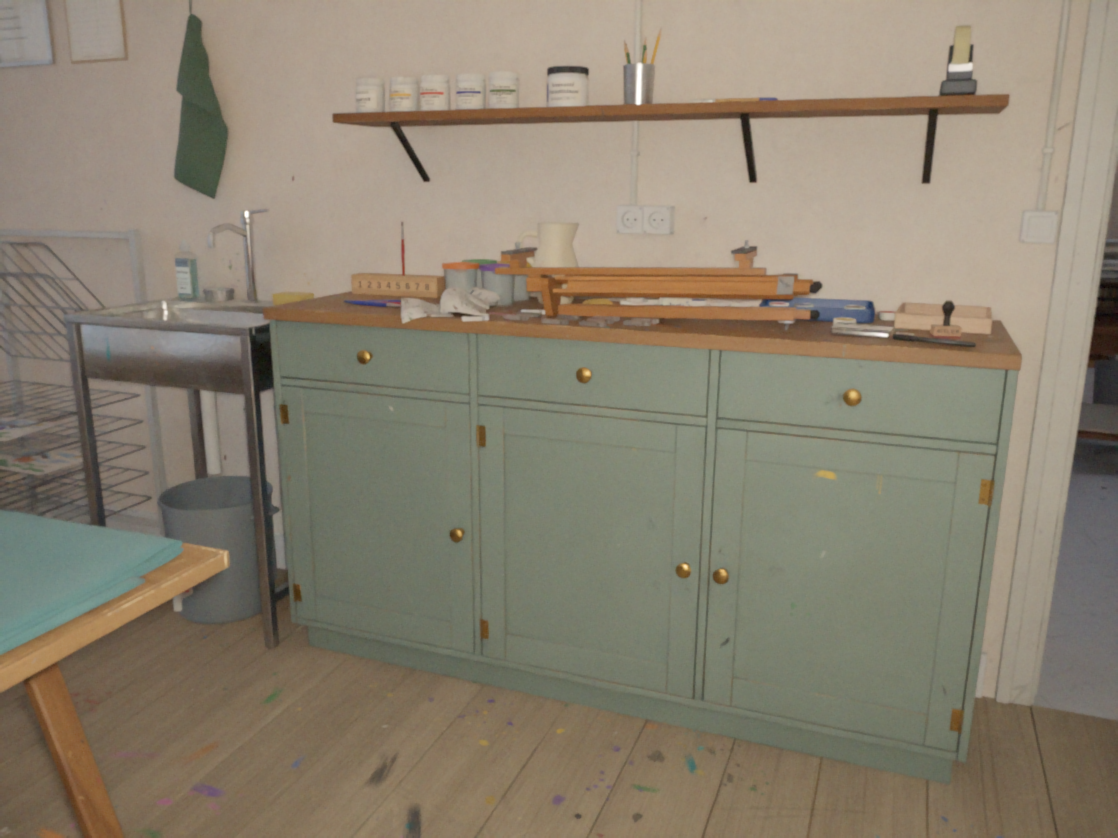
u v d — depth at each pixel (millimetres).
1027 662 2107
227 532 2455
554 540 2022
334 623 2305
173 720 2065
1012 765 1912
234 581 2501
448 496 2091
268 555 2328
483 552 2091
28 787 1831
